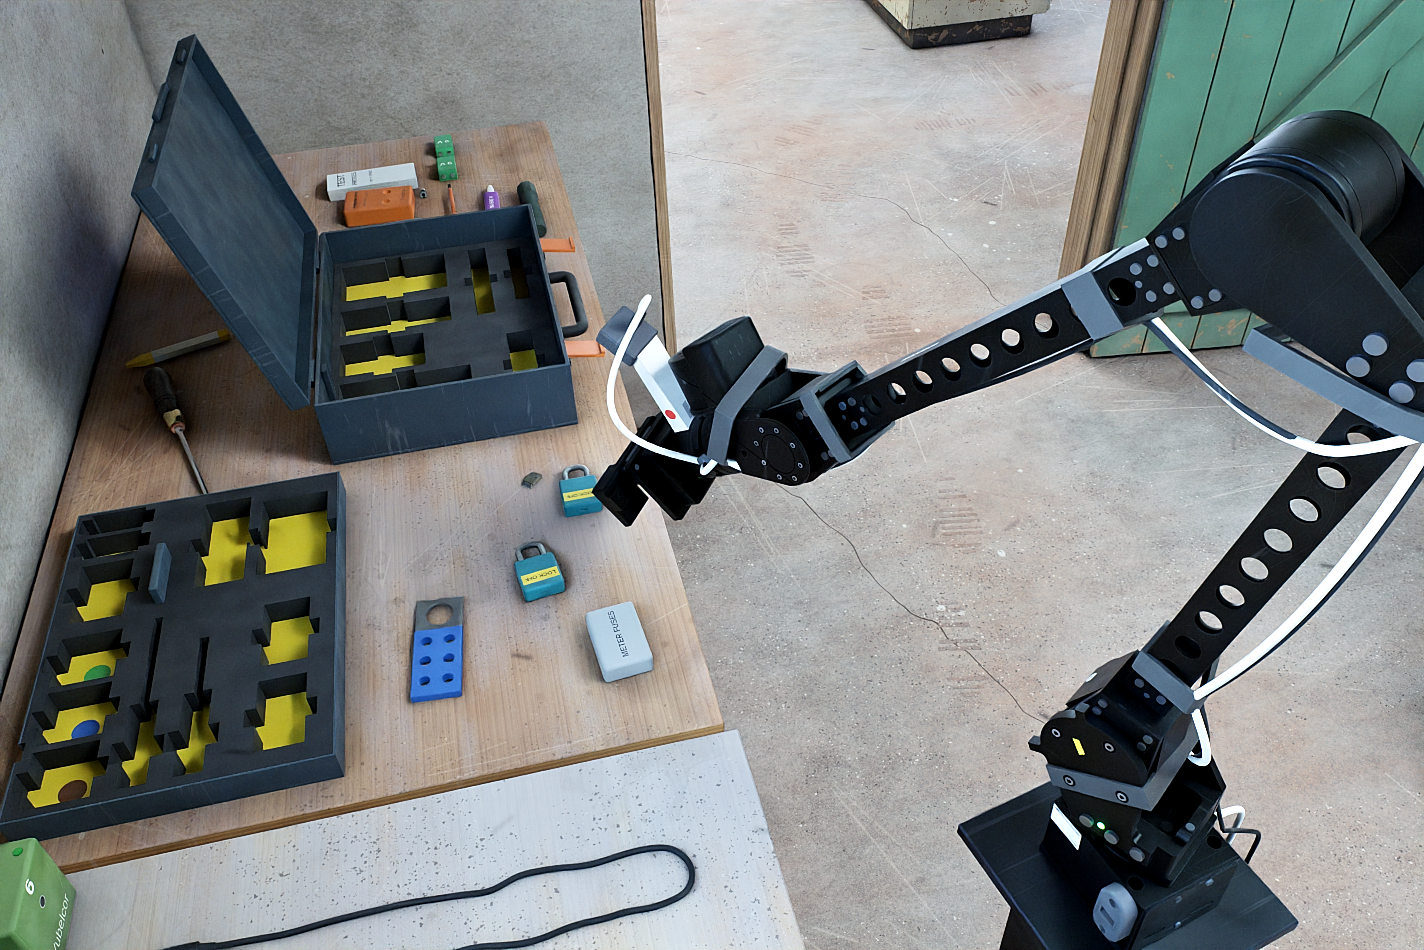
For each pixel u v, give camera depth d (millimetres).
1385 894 1679
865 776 1855
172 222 1002
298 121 1945
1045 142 3524
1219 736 1893
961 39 4126
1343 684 1964
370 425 1186
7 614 1042
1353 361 498
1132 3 2223
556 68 1989
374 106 1958
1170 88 2241
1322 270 491
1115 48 2308
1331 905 1669
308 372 1187
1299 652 2019
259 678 959
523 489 1172
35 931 718
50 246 1296
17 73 1291
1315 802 1796
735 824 810
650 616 1038
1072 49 4063
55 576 1098
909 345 2746
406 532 1129
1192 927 832
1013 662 2021
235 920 767
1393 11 2159
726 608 2135
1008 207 3230
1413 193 522
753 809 819
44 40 1393
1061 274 2715
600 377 1312
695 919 758
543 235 1551
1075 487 2355
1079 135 3555
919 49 4103
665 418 981
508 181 1679
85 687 959
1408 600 2101
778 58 4079
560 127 2059
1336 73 2230
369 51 1899
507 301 1369
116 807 879
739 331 880
